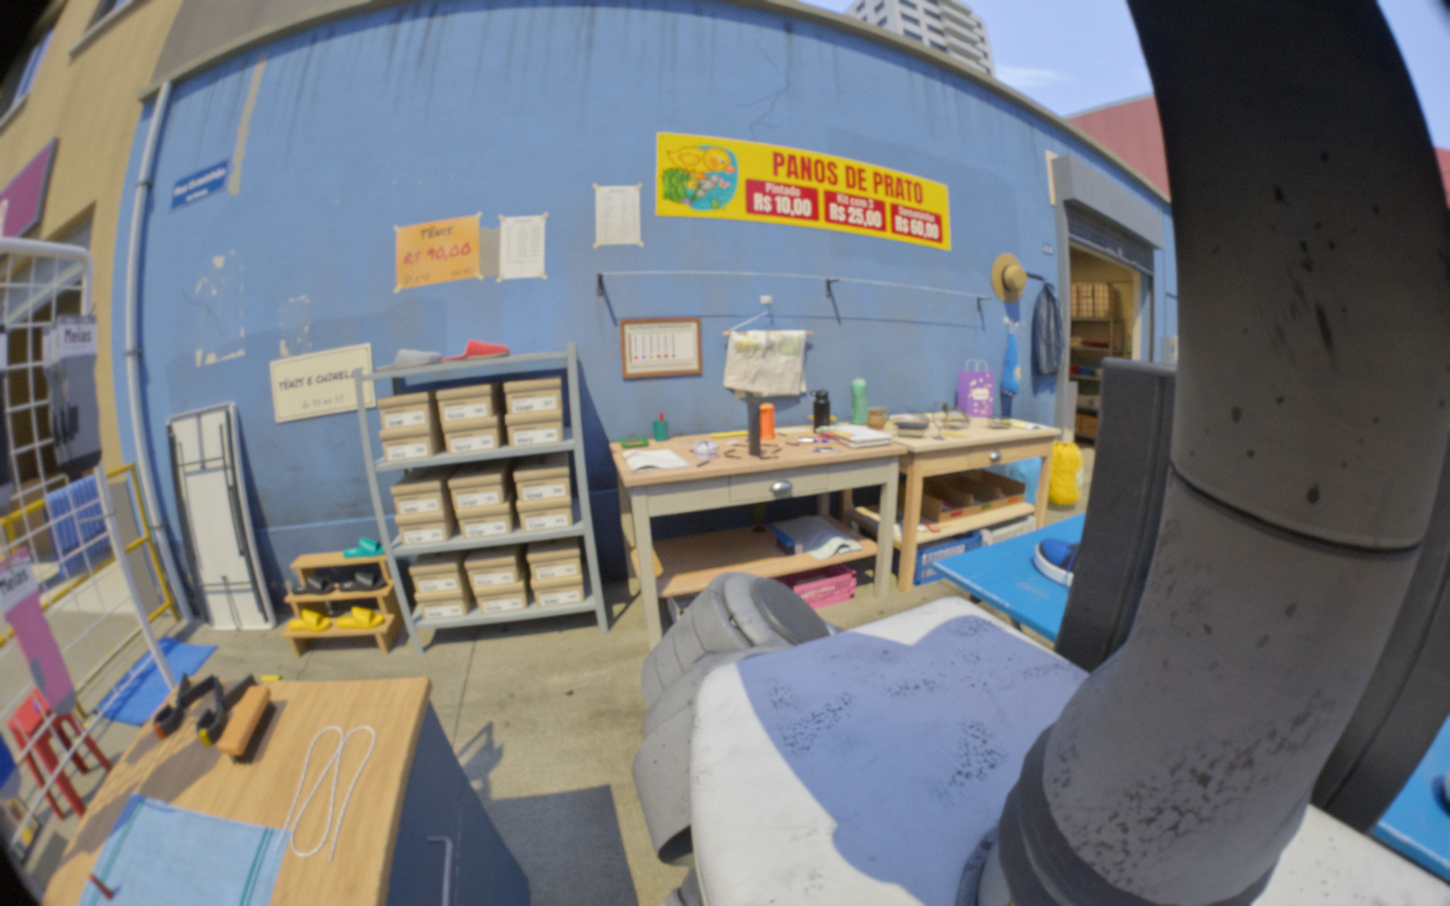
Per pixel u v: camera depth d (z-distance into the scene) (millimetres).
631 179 2013
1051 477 3162
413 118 1529
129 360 1002
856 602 2193
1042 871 50
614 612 2140
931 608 216
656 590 1856
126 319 974
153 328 1106
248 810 250
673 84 1944
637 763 201
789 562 2091
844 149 2348
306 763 360
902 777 120
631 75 1859
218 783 257
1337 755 53
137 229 844
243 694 422
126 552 1005
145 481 1169
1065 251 3068
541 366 2077
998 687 154
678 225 2150
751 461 1823
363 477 1844
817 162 2311
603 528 2346
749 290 2355
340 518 1825
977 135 2647
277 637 1544
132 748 194
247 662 1296
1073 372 5628
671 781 176
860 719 147
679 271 2208
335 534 1819
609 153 1941
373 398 1789
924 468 2119
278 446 1621
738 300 2347
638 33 1797
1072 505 3137
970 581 854
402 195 1625
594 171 1941
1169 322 4182
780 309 2437
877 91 2325
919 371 2848
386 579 1816
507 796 1060
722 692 166
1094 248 3220
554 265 1990
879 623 208
